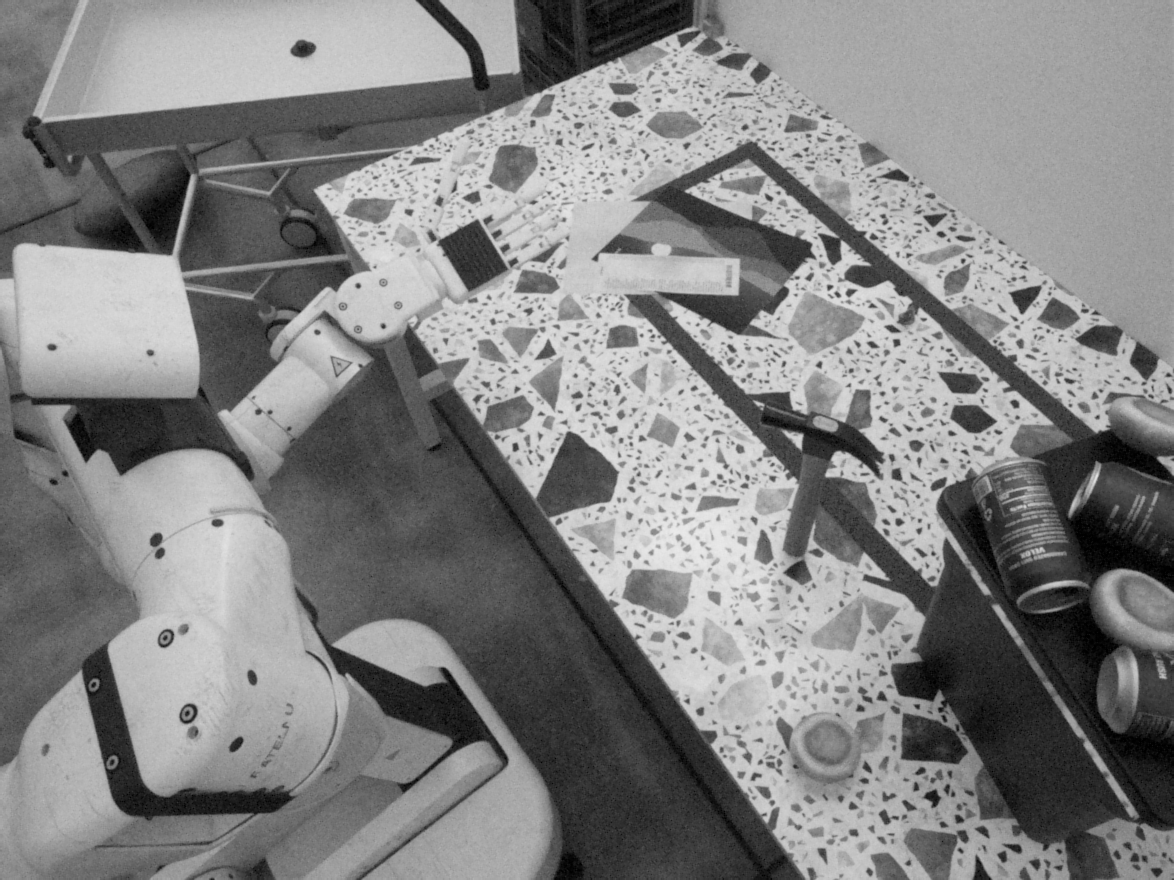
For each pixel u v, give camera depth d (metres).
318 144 2.894
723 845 1.664
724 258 1.425
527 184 1.552
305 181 2.794
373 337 1.051
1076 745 0.753
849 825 0.949
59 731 0.536
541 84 2.620
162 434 0.641
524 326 1.368
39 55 3.260
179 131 1.768
